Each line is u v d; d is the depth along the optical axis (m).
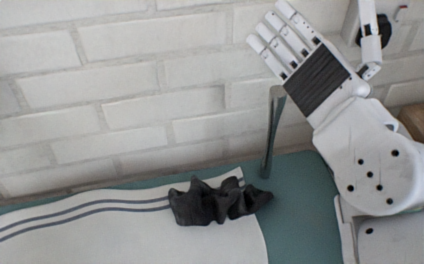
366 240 0.394
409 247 0.363
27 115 0.654
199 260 0.661
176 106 0.713
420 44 0.737
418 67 0.783
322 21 0.642
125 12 0.553
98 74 0.621
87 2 0.530
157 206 0.726
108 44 0.585
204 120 0.758
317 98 0.471
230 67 0.674
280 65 0.521
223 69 0.674
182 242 0.682
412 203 0.379
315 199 0.738
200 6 0.574
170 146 0.798
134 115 0.706
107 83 0.639
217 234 0.692
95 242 0.681
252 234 0.691
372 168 0.376
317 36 0.489
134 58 0.617
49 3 0.519
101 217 0.712
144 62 0.626
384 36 0.617
